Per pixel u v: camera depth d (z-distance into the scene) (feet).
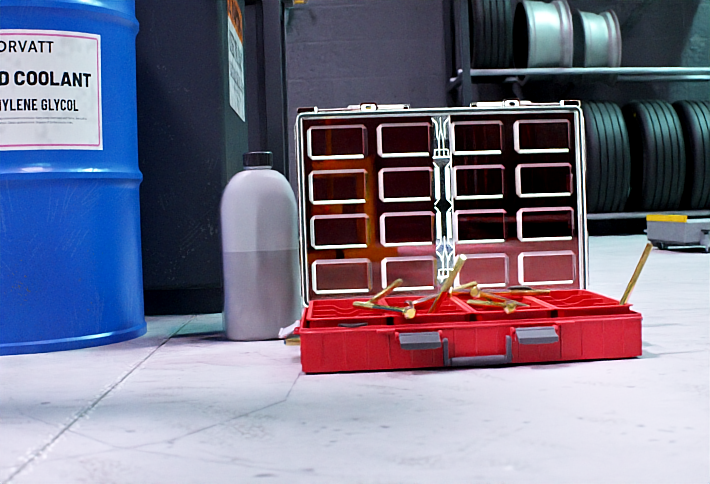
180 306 6.376
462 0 16.431
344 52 18.735
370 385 3.591
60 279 4.752
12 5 4.578
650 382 3.384
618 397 3.157
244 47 8.164
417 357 3.870
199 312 6.382
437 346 3.756
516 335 3.825
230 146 6.548
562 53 17.064
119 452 2.653
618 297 6.415
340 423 2.964
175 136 6.179
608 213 17.196
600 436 2.641
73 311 4.799
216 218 6.204
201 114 6.180
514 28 18.227
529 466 2.377
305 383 3.680
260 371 3.990
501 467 2.382
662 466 2.294
